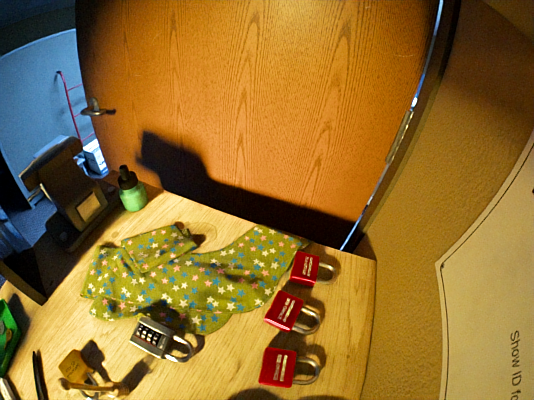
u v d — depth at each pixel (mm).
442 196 180
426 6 170
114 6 272
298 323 231
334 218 505
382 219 352
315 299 257
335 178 433
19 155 959
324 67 301
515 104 73
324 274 287
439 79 202
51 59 928
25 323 124
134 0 264
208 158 503
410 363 124
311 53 291
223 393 157
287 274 283
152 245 278
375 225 381
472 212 125
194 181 573
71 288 201
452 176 167
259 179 498
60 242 236
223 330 215
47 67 929
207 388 159
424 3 168
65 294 191
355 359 195
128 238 277
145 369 159
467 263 113
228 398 154
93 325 177
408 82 266
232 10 268
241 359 191
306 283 265
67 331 154
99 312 183
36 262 203
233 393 159
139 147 555
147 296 224
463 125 153
